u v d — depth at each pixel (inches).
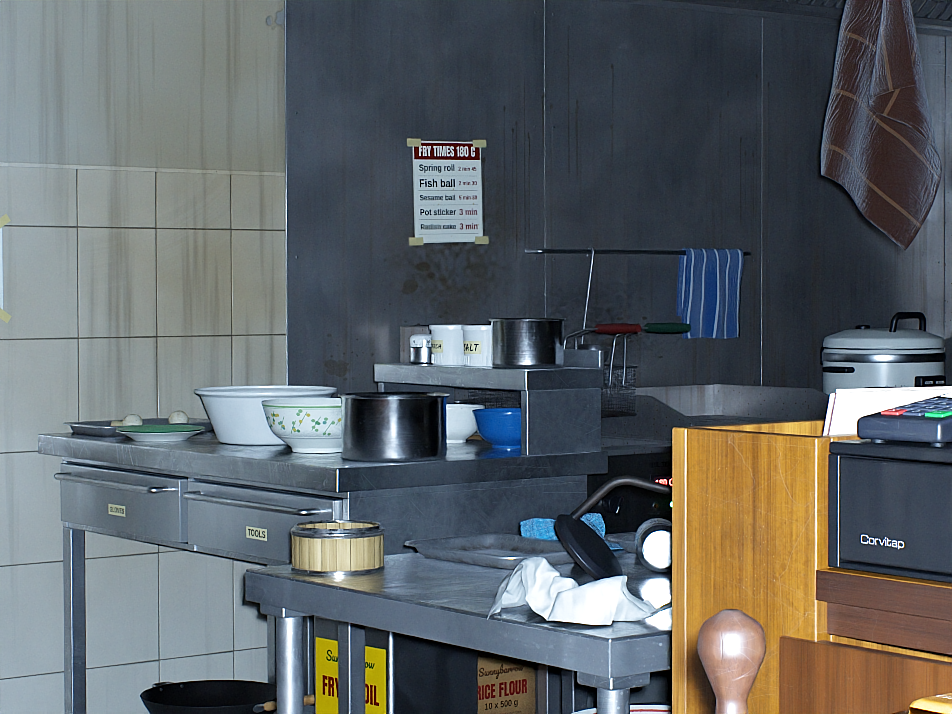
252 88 204.74
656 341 236.51
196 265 201.48
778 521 69.44
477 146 220.71
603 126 231.11
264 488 176.41
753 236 245.21
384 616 109.73
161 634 200.14
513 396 217.14
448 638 105.47
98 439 183.69
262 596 118.91
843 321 254.59
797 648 68.57
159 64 198.60
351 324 211.83
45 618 192.90
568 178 228.31
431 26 216.90
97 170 195.00
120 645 197.56
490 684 191.33
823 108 251.68
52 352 192.71
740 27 243.18
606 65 231.17
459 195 219.48
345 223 211.11
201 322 201.95
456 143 219.09
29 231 191.06
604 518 196.44
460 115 219.39
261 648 206.87
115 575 197.08
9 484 190.48
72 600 190.64
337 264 210.65
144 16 197.53
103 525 184.01
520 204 224.42
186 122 200.47
